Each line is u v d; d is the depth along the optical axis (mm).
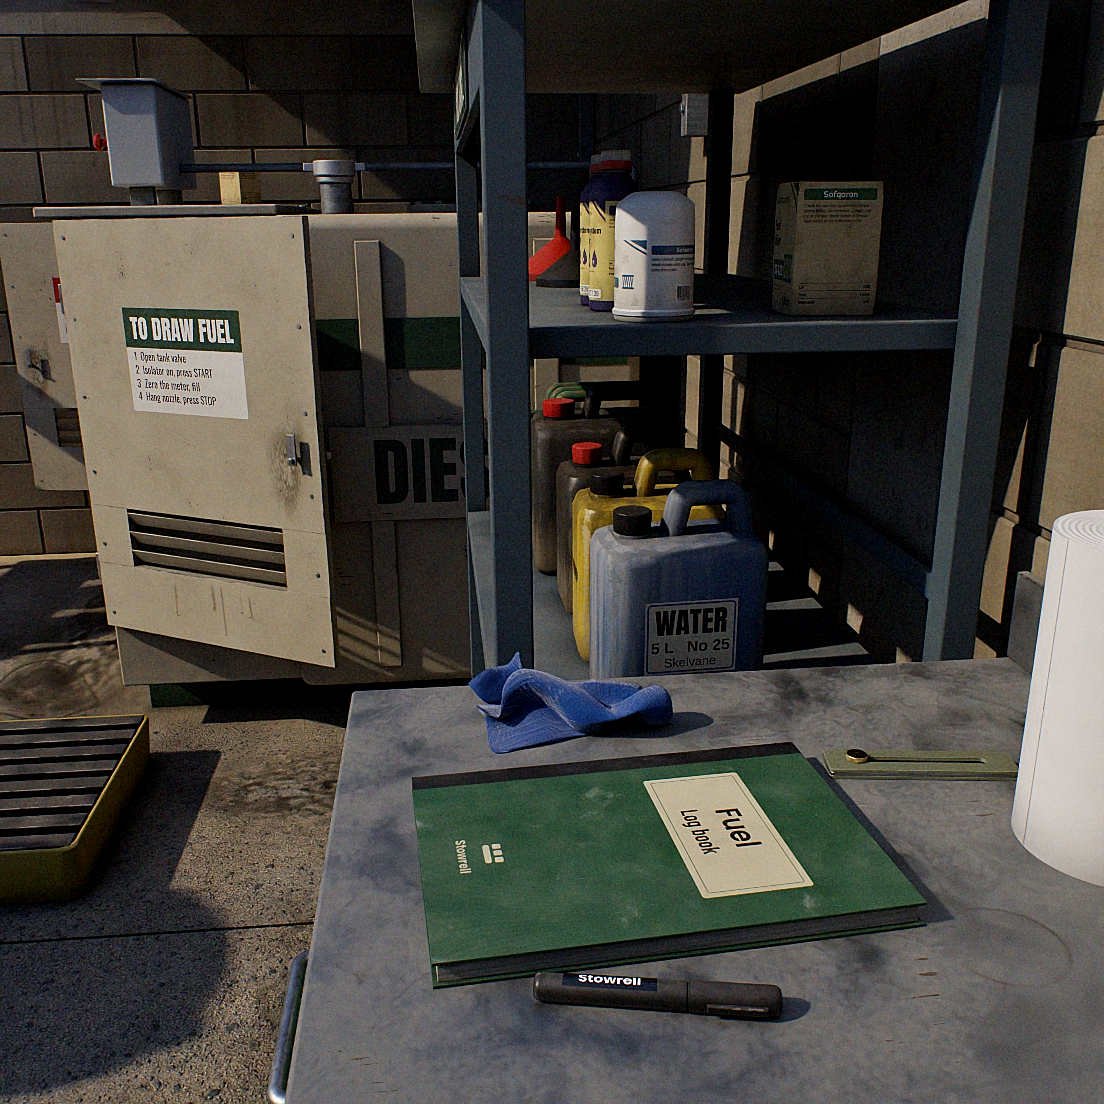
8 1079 1698
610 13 1214
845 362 1628
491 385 1002
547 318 1132
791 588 1671
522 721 912
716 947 633
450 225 2480
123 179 2614
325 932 654
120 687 3148
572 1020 580
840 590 1686
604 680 1009
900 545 1457
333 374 2554
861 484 1585
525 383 1005
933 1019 577
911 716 929
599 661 1225
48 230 3851
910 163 1377
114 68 3905
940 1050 555
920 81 1339
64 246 2452
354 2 3922
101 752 2484
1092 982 603
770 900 651
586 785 787
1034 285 1104
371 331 2521
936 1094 527
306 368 2266
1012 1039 562
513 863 692
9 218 4021
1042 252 1087
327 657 2468
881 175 1468
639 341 1044
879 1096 526
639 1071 544
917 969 616
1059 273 1059
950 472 1097
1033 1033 565
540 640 1475
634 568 1149
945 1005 587
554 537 1715
